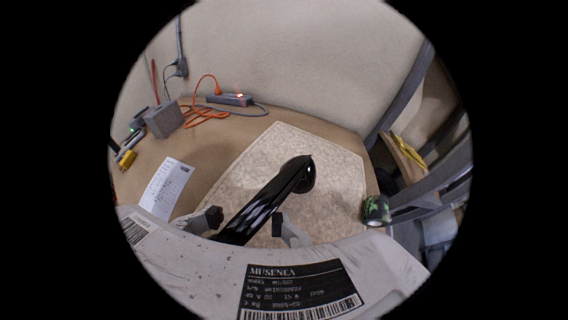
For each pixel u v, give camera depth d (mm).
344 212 157
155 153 139
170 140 178
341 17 100
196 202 120
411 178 150
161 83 302
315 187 182
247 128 261
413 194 126
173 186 118
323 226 138
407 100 179
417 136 267
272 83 326
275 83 325
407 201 136
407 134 290
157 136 167
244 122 277
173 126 194
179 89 364
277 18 136
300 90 328
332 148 267
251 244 105
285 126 290
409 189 141
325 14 106
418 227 844
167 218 82
